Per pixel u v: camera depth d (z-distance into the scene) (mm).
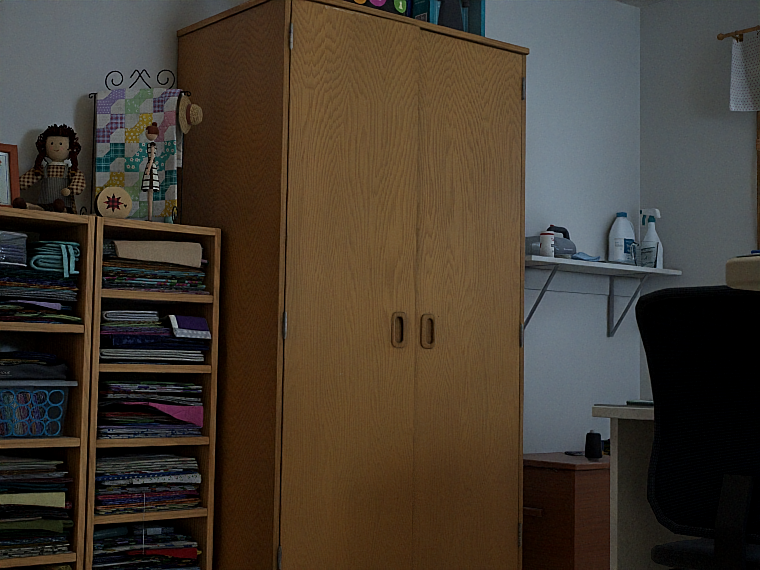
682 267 5078
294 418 3320
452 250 3723
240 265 3470
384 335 3517
